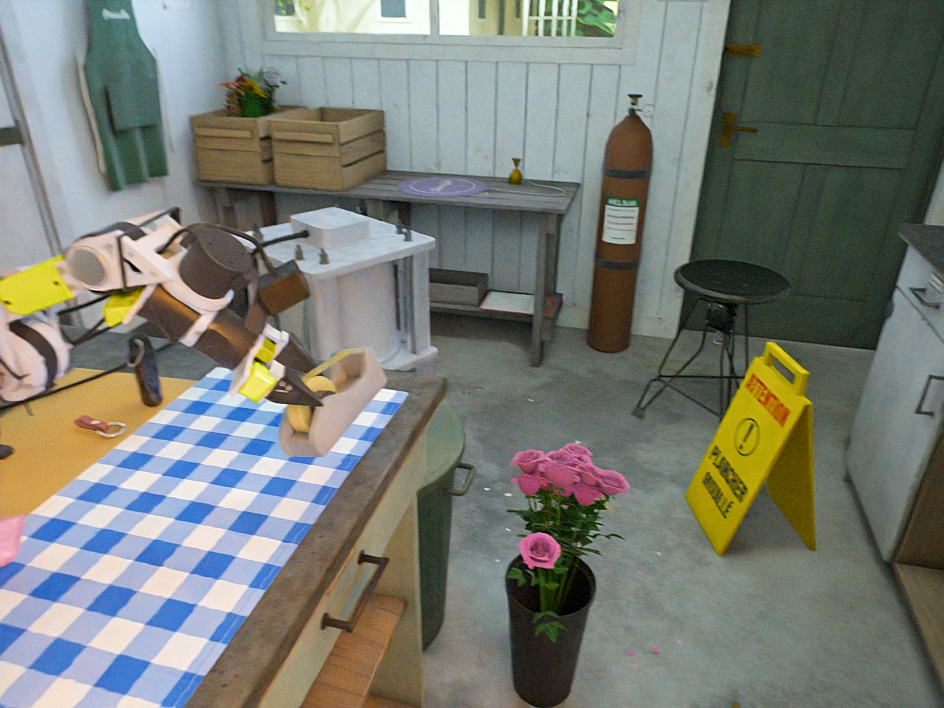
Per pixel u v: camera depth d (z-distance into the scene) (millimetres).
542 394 2836
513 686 1603
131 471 861
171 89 2953
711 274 2350
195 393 1038
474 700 1569
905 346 1893
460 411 2708
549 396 2822
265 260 692
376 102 3200
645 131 2763
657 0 2726
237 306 3318
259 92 2970
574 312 3408
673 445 2510
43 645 624
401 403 1021
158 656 615
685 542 2048
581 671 1641
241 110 2967
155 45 2828
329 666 1164
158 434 937
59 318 2526
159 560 722
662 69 2834
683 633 1746
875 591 1881
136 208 2838
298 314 1882
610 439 2541
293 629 656
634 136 2750
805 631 1756
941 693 1598
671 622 1777
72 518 780
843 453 2475
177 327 678
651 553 2004
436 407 1063
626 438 2548
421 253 1937
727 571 1943
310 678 789
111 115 2590
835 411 2739
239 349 701
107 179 2667
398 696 1440
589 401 2789
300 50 3175
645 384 2923
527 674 1507
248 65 3279
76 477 850
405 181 3067
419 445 1106
